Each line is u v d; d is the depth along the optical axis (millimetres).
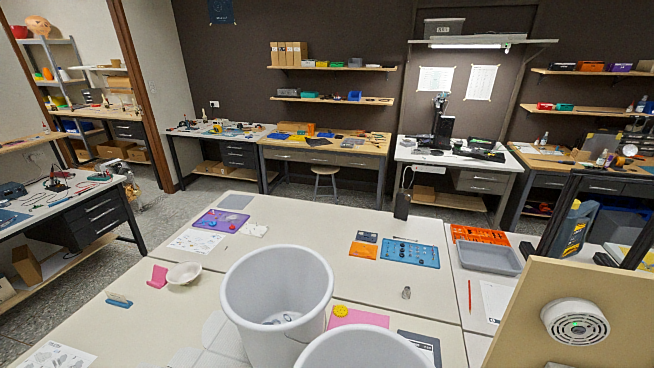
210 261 1205
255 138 2842
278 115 3276
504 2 2263
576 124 2529
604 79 2336
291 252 866
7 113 1880
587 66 2116
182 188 3426
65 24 3502
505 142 2753
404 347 585
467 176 2290
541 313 616
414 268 1164
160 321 945
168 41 3052
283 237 1353
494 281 1126
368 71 2800
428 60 2617
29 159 2017
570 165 2191
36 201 1745
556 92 2464
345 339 617
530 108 2380
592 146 2200
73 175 2028
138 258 2367
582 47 2283
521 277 608
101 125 4104
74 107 3474
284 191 3435
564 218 1047
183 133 3011
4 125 1873
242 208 1591
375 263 1191
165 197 3309
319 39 2790
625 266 1065
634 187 2067
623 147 2149
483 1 2322
